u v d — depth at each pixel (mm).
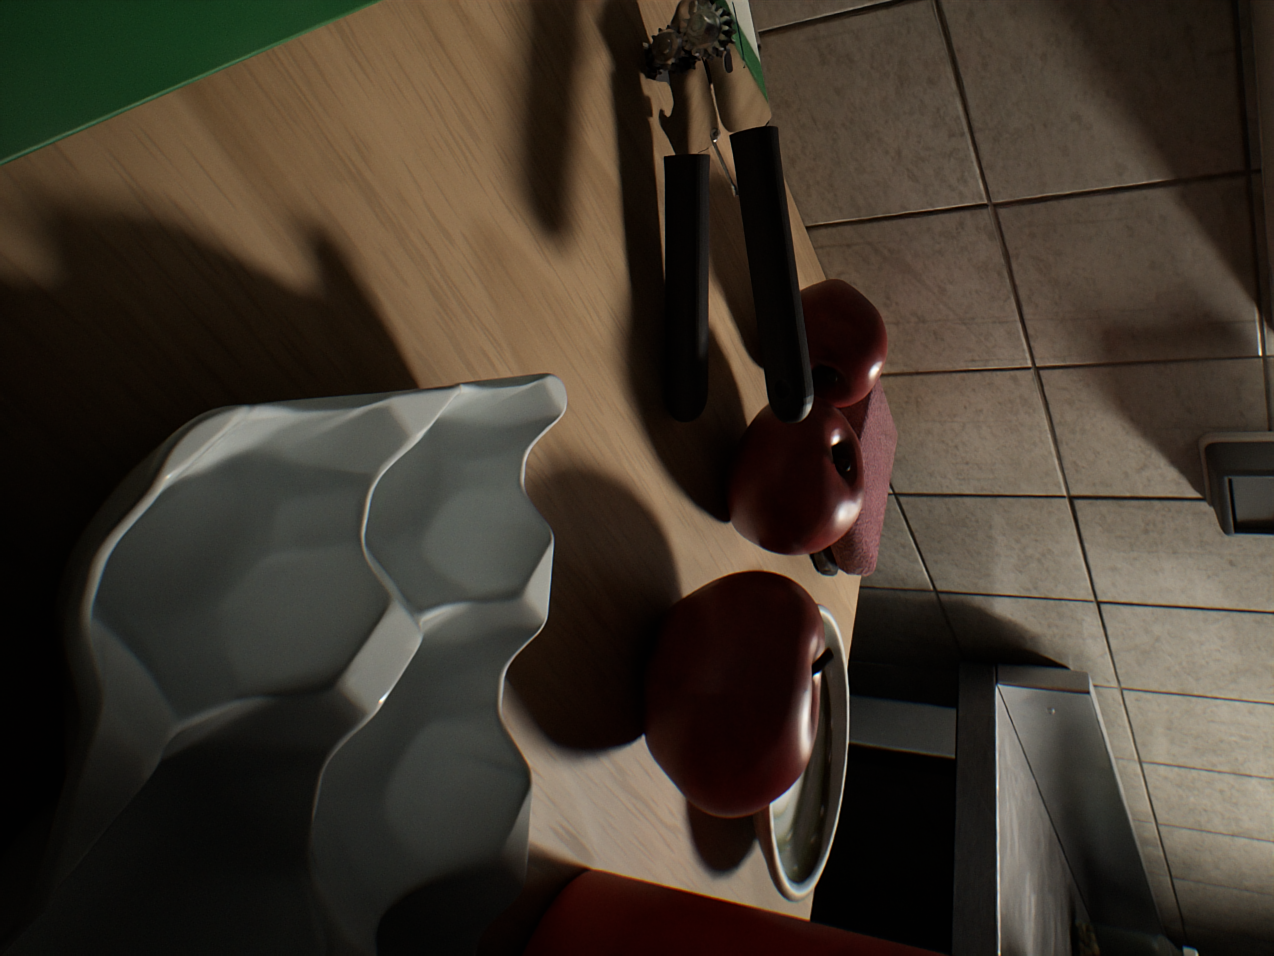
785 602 246
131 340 133
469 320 205
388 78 196
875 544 385
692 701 221
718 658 227
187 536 132
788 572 356
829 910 1178
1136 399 479
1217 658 599
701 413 310
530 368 224
